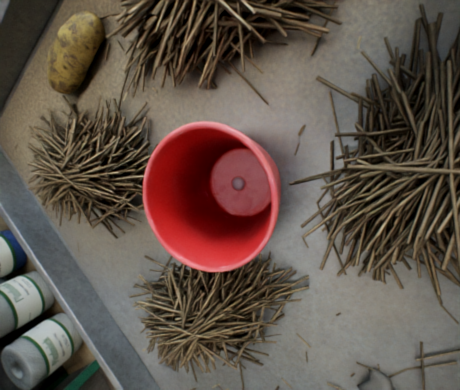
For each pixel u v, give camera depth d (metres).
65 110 0.339
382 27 0.201
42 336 1.312
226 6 0.192
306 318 0.278
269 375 0.312
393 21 0.198
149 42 0.252
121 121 0.278
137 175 0.296
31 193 0.402
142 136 0.302
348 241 0.220
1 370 1.452
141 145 0.307
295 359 0.294
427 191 0.171
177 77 0.272
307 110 0.233
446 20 0.187
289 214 0.260
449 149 0.158
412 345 0.244
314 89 0.227
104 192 0.287
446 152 0.164
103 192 0.286
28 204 0.392
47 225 0.396
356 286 0.251
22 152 0.388
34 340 1.282
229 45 0.233
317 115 0.231
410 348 0.245
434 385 0.245
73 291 0.371
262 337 0.281
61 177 0.298
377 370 0.257
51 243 0.385
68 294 0.364
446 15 0.186
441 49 0.191
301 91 0.232
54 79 0.295
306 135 0.238
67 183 0.301
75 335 1.420
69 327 1.413
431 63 0.174
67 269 0.382
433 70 0.169
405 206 0.186
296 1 0.204
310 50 0.222
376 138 0.214
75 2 0.298
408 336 0.244
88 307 0.375
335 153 0.233
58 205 0.364
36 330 1.338
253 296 0.258
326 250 0.254
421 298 0.233
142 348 0.385
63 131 0.339
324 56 0.219
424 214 0.172
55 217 0.393
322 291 0.265
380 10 0.199
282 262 0.274
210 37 0.225
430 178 0.166
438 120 0.164
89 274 0.393
